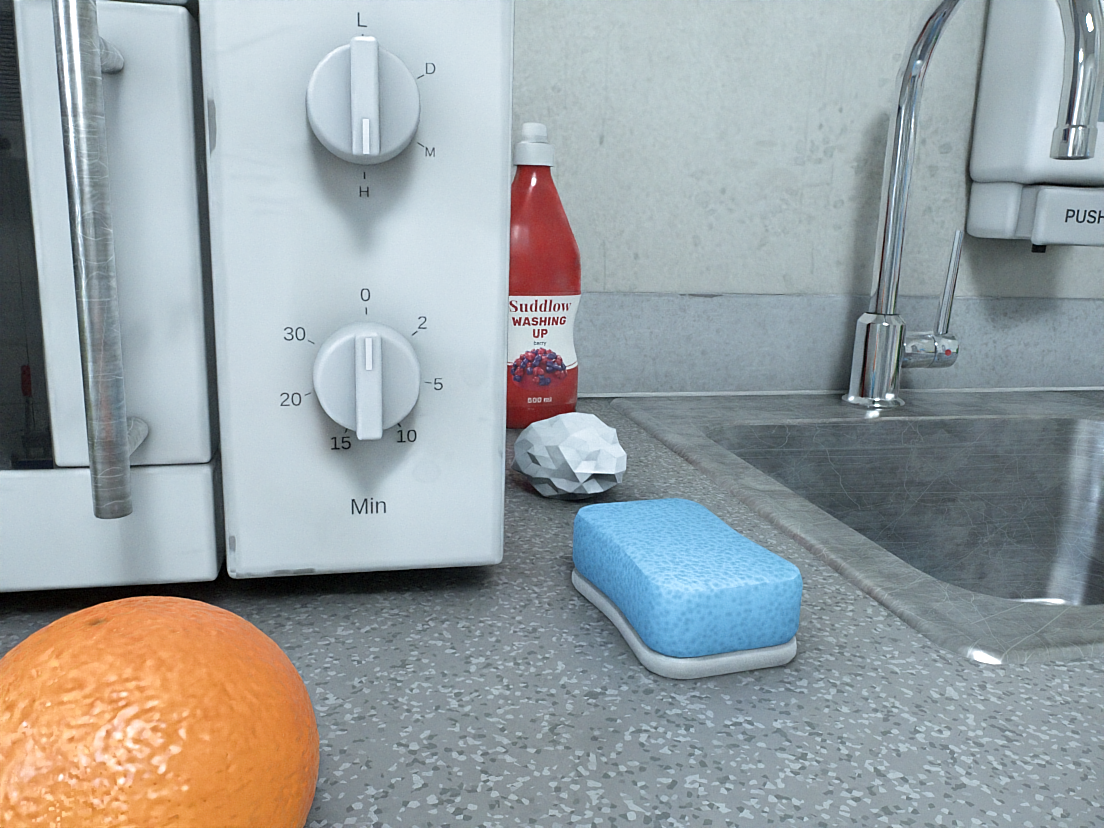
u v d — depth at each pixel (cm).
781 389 84.7
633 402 77.8
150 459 33.3
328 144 30.6
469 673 31.5
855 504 75.3
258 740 17.7
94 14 26.4
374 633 34.2
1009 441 77.8
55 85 30.0
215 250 32.2
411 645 33.4
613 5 74.5
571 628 35.2
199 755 16.7
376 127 29.4
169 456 33.4
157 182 31.3
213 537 34.5
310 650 32.8
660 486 54.3
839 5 78.6
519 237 64.6
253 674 18.5
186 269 32.1
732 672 32.0
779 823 24.1
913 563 77.5
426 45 32.2
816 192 82.0
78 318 27.9
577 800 24.8
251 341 33.2
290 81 31.5
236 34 30.8
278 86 31.5
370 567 36.1
